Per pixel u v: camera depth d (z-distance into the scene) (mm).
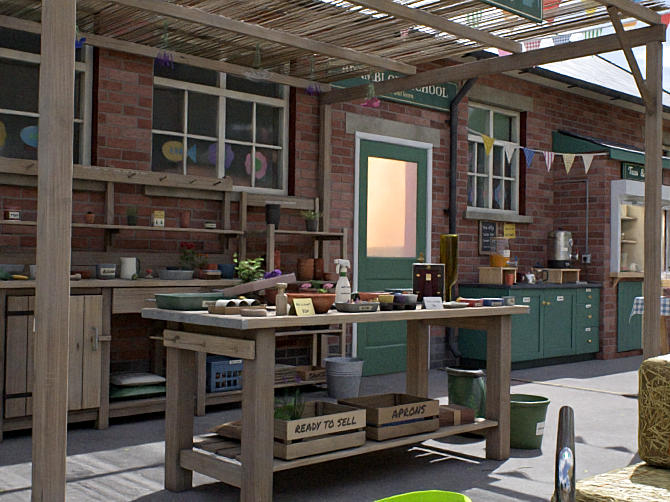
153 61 5807
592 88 8911
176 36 5367
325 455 3381
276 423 3306
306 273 6269
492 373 4204
